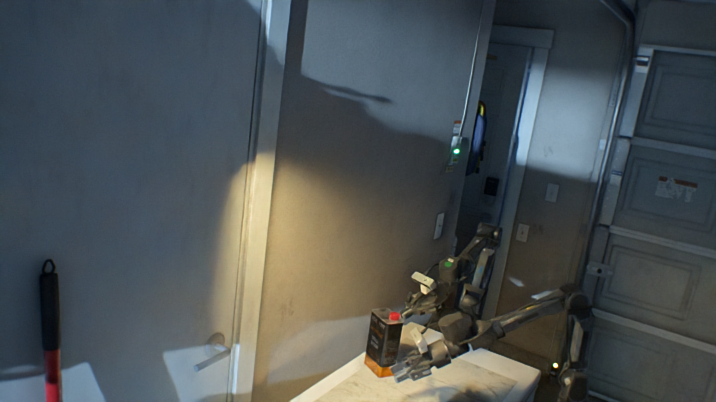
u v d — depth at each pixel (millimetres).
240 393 1627
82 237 1101
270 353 1729
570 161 3607
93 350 1185
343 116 1755
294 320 1796
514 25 3676
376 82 1868
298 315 1809
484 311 4029
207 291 1433
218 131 1335
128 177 1158
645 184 3388
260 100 1417
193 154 1288
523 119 3710
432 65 2176
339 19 1621
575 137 3572
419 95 2145
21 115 950
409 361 1716
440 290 1928
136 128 1146
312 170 1687
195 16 1201
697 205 3259
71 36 989
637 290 3489
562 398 1734
